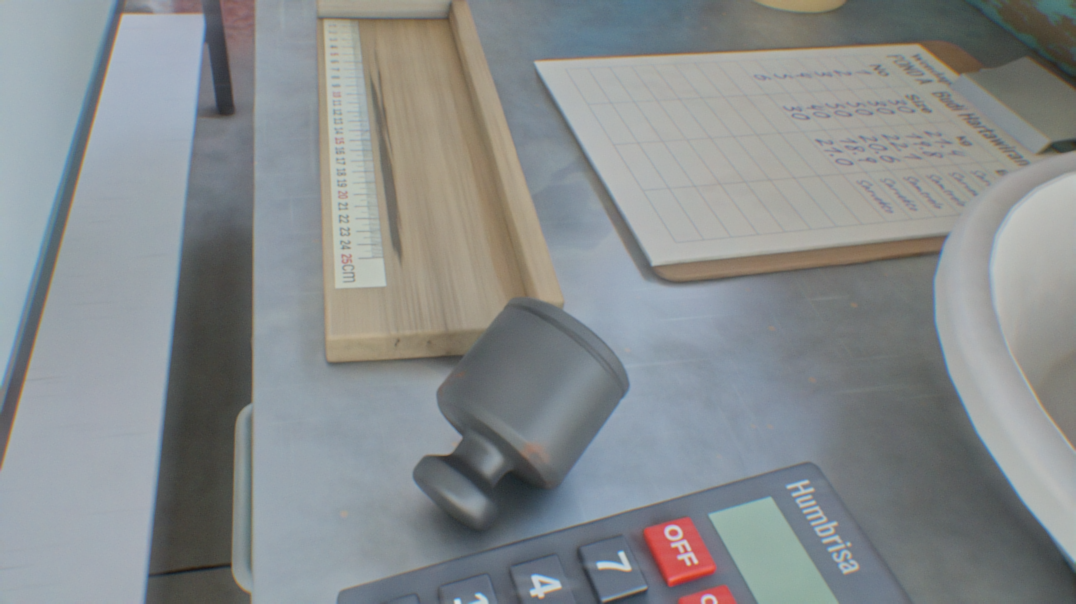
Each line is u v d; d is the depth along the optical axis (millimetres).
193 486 1285
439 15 589
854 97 575
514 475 327
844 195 487
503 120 473
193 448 1336
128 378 1126
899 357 401
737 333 405
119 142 1524
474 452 303
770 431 362
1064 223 390
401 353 373
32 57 479
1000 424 275
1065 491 253
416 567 303
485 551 290
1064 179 386
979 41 676
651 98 553
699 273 429
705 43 635
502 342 305
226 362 1472
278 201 453
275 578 295
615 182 479
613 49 615
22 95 457
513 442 290
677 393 374
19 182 443
